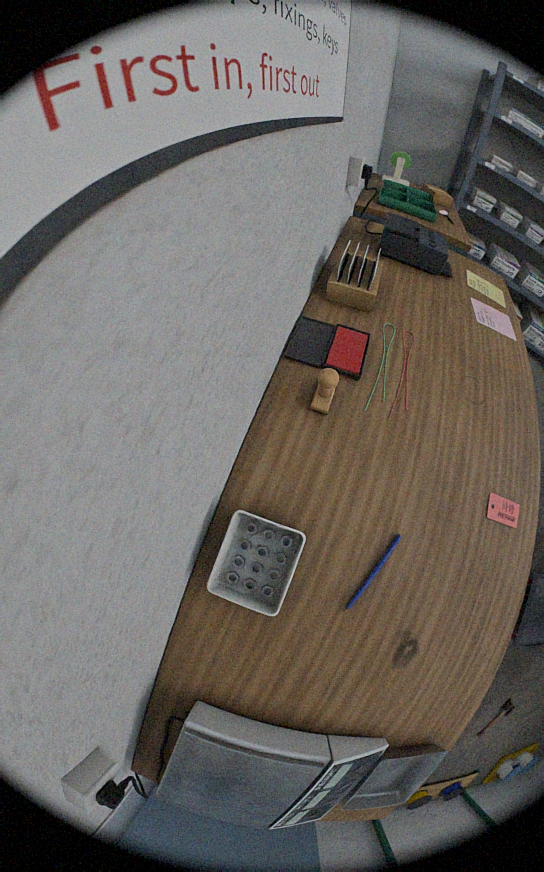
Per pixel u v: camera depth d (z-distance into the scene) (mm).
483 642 283
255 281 245
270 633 314
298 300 455
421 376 456
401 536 354
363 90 215
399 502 379
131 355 125
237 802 114
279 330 404
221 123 71
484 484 384
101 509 133
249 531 364
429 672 275
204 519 344
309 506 379
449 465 397
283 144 149
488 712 698
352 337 468
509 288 1516
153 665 264
